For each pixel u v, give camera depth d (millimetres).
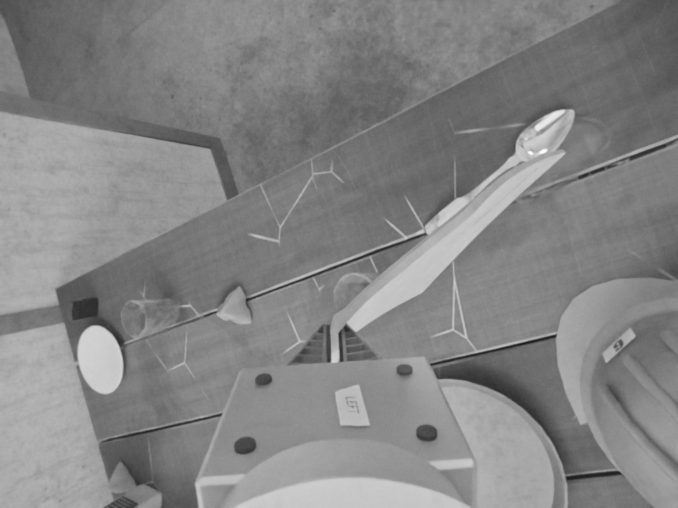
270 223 736
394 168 638
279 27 1571
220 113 1706
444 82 1336
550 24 1204
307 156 1554
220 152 1682
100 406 953
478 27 1285
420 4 1353
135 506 836
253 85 1633
